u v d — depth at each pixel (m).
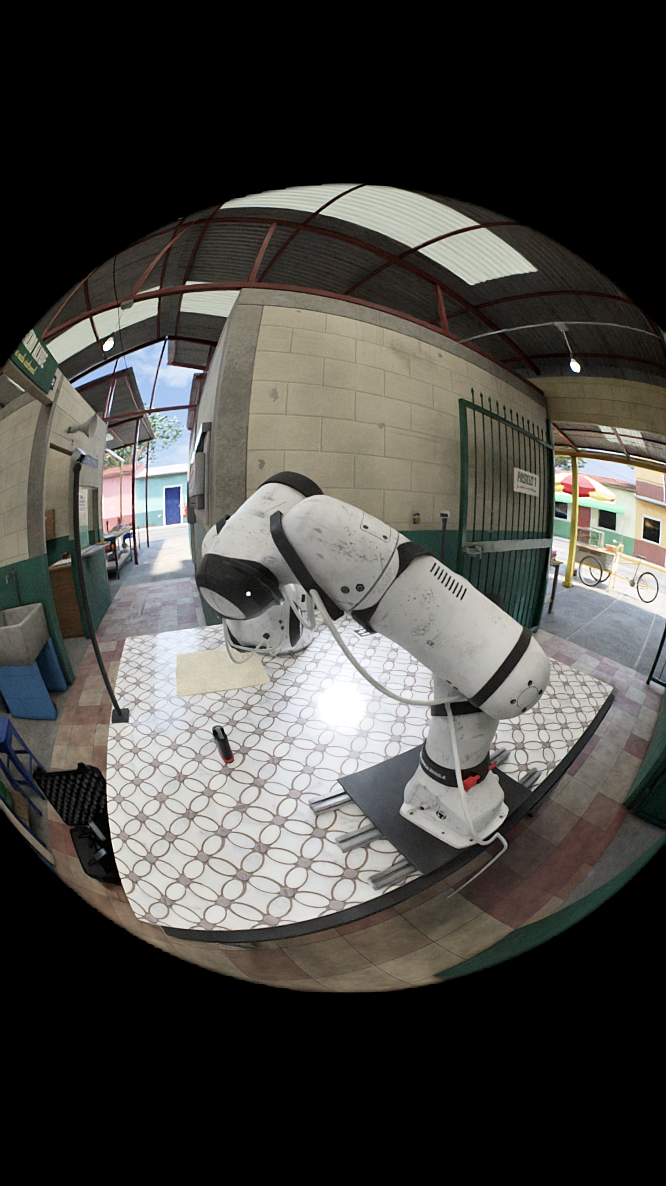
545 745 0.626
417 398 1.778
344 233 1.025
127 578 5.256
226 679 0.962
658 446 2.258
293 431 1.503
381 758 0.666
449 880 0.768
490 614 0.334
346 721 0.803
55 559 3.169
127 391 3.788
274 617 0.723
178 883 0.256
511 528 2.380
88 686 1.898
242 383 1.294
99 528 3.396
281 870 0.353
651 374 0.985
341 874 0.354
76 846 0.432
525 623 2.929
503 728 0.728
